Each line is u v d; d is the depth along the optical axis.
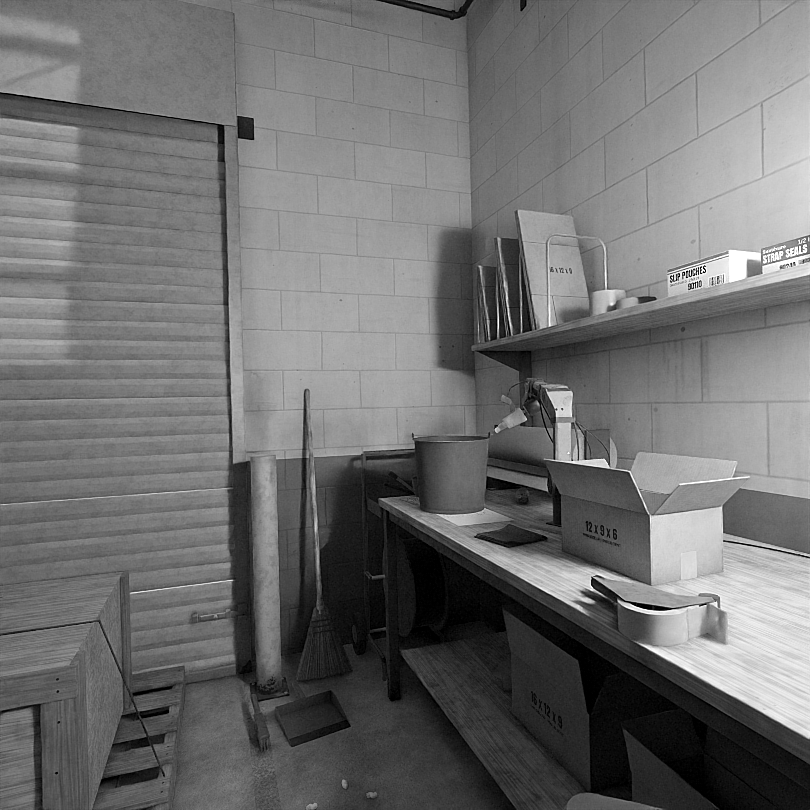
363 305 2.837
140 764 1.685
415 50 2.940
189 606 2.455
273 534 2.332
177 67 2.423
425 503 1.964
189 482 2.474
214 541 2.500
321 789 1.747
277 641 2.341
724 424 1.561
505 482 2.436
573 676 1.444
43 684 1.279
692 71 1.634
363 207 2.838
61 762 1.291
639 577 1.171
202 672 2.448
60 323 2.313
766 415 1.441
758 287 1.152
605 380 2.034
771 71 1.405
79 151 2.358
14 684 1.259
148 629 2.397
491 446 2.368
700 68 1.608
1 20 2.198
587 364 2.130
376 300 2.861
